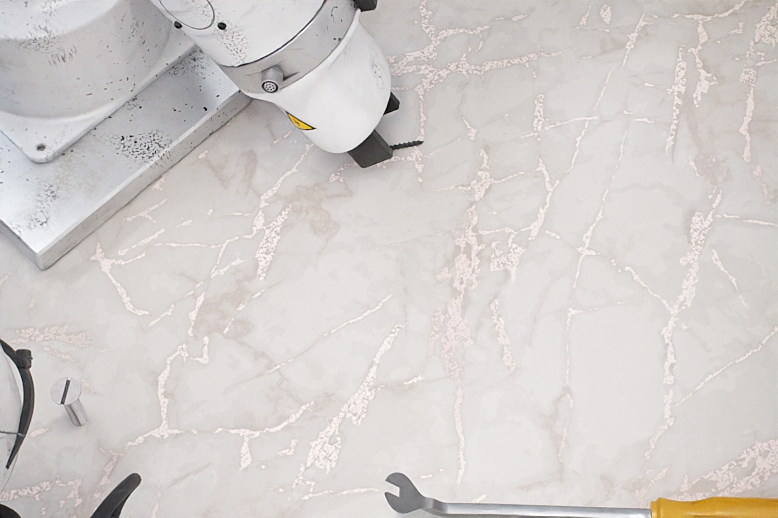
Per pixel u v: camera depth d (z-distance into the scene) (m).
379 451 0.709
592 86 0.814
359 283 0.754
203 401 0.723
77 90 0.759
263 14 0.679
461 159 0.791
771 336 0.738
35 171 0.767
